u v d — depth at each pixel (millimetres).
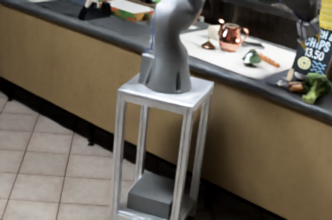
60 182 3297
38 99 4456
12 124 3965
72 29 3546
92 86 3546
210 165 3049
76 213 3011
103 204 3129
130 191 2828
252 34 4766
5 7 4001
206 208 3200
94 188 3280
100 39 3392
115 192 2768
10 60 4114
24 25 3889
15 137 3778
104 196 3210
